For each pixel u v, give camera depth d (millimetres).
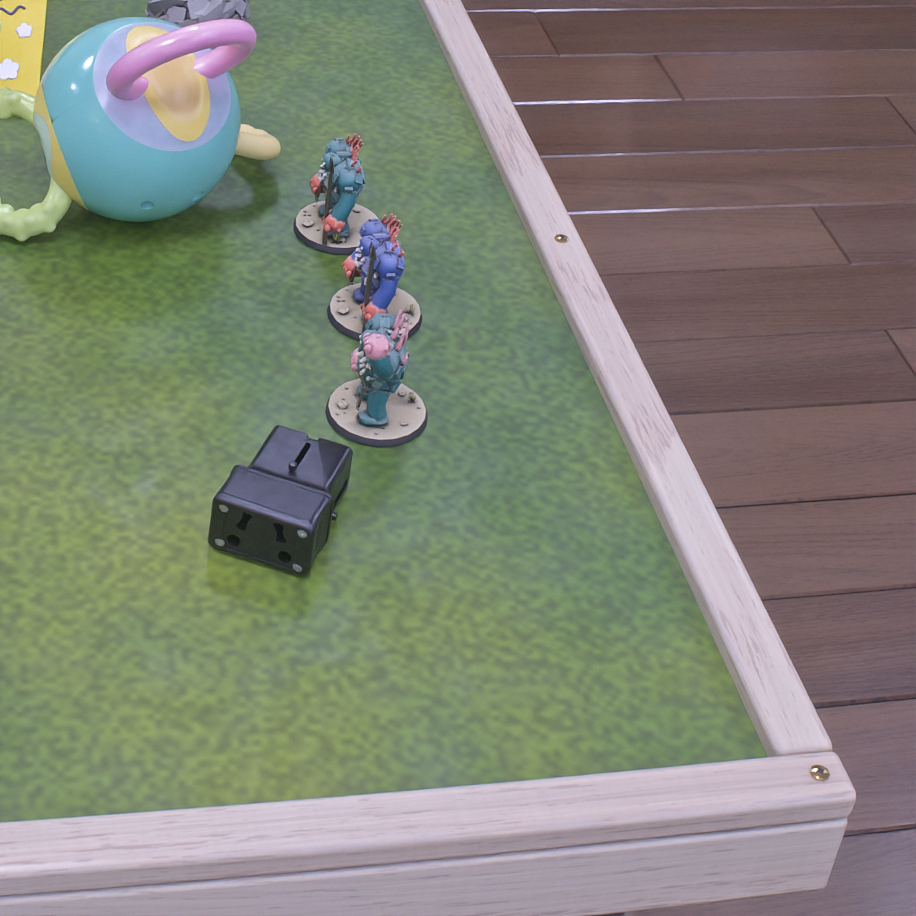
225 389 767
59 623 653
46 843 564
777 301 2408
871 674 1868
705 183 2638
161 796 592
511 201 901
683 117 2791
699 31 3029
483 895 594
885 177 2684
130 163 813
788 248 2514
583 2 3089
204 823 575
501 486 728
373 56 1013
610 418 767
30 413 747
